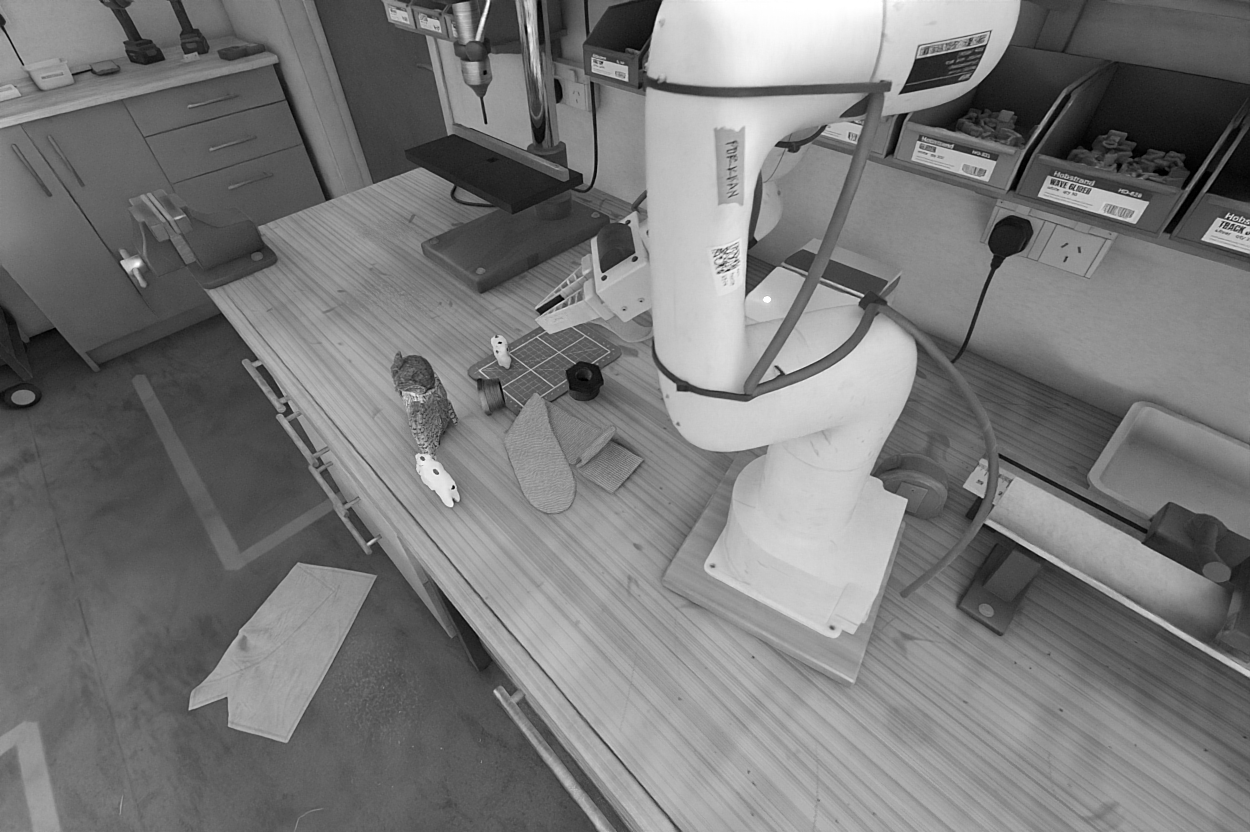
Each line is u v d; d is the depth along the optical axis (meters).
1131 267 0.613
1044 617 0.522
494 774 1.214
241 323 0.900
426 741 1.264
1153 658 0.492
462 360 0.814
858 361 0.356
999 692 0.478
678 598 0.549
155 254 0.932
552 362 0.799
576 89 1.046
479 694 1.331
